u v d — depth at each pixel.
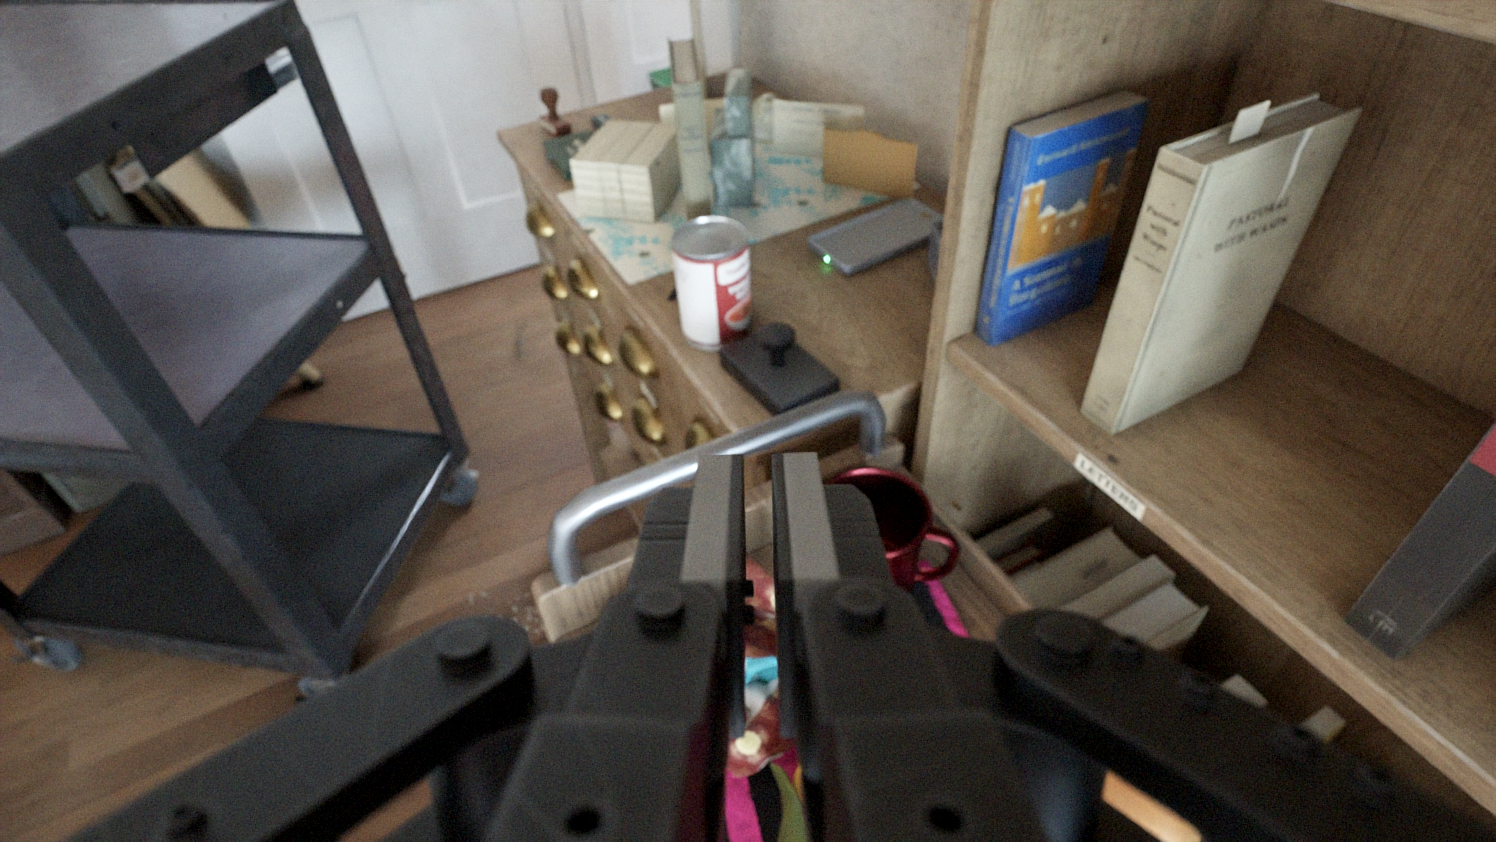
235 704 1.549
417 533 1.621
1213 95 0.663
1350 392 0.612
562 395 2.153
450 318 2.442
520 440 2.036
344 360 2.323
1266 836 0.058
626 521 1.824
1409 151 0.573
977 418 0.779
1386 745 0.759
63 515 1.914
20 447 1.081
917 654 0.076
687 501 0.116
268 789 0.063
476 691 0.073
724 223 0.815
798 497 0.107
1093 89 0.594
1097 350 0.665
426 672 0.075
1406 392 0.609
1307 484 0.550
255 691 1.568
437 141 2.268
